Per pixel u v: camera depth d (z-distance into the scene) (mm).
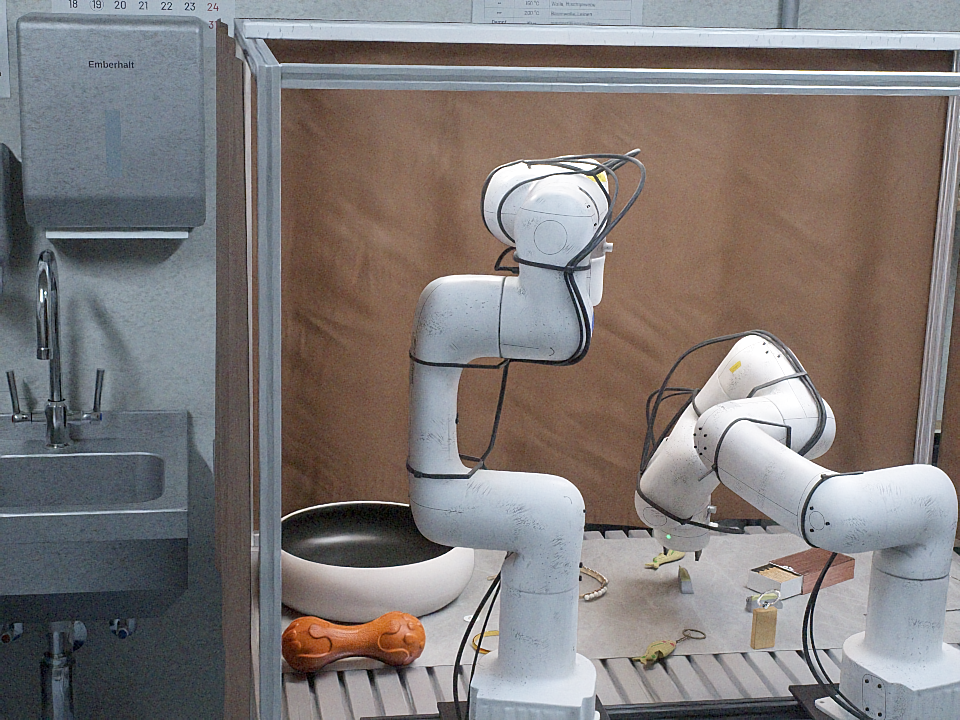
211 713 3107
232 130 1549
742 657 2008
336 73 1452
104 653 3044
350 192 2253
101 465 2850
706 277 2363
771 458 1743
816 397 1887
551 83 1486
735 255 2372
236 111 1524
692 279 2360
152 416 2932
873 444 2484
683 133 2311
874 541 1679
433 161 2275
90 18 2652
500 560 2295
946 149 2358
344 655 1927
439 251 2307
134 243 2870
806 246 2392
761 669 1977
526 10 2876
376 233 2270
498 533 1650
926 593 1729
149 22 2662
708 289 2367
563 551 1651
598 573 2233
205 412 2964
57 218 2734
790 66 2325
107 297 2885
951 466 2430
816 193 2373
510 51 2252
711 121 2311
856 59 2326
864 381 2458
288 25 1773
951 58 2348
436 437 1638
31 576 2571
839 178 2364
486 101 2256
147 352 2920
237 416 1595
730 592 2205
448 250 2304
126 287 2886
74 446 2880
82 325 2890
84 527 2563
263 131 1454
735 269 2378
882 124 2363
